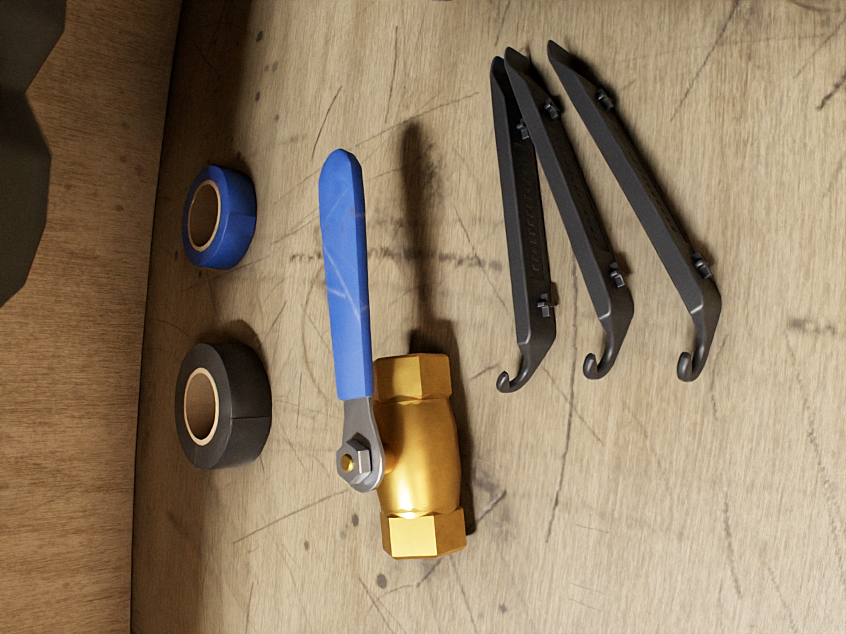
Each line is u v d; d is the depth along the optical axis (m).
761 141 0.163
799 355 0.155
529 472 0.214
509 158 0.206
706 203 0.174
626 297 0.187
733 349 0.167
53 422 0.420
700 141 0.176
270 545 0.327
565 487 0.203
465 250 0.239
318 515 0.297
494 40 0.233
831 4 0.149
